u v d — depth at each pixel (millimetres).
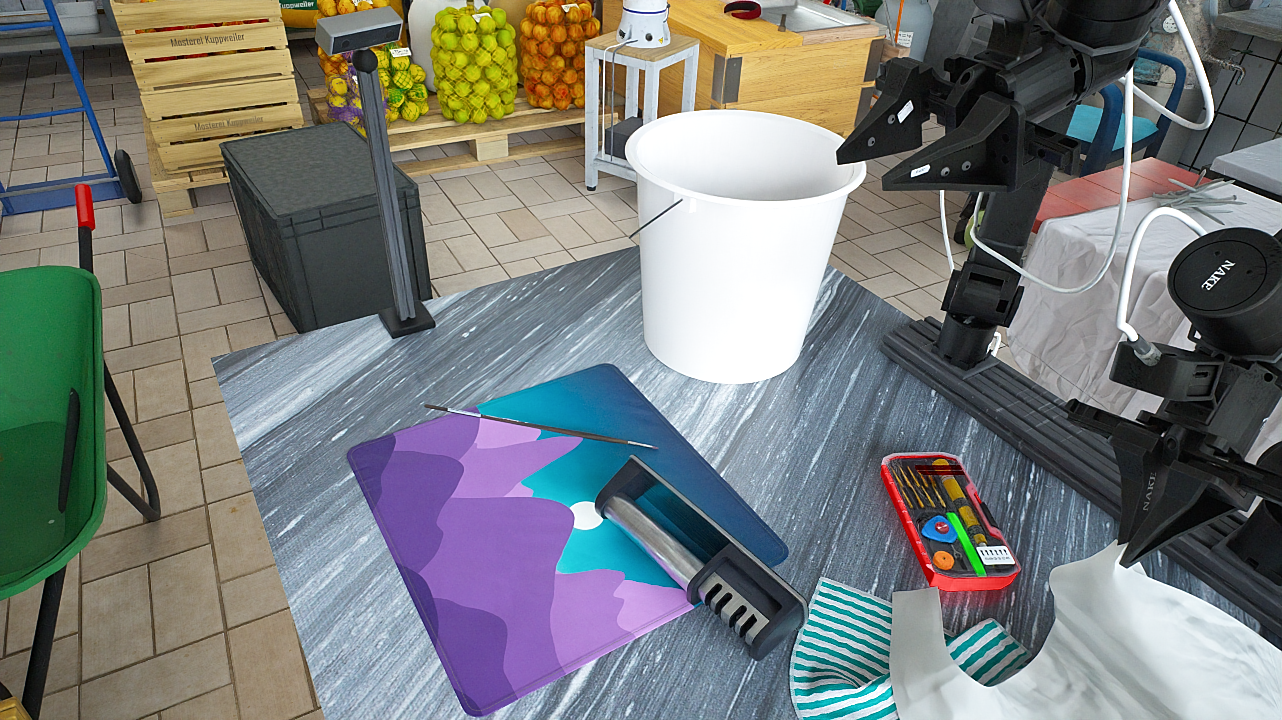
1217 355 529
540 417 935
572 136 3729
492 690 660
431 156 3479
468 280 2673
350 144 2486
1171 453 532
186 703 1460
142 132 3562
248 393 951
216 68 2778
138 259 2693
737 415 956
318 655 681
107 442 1991
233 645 1558
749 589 708
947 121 531
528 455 884
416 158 3459
